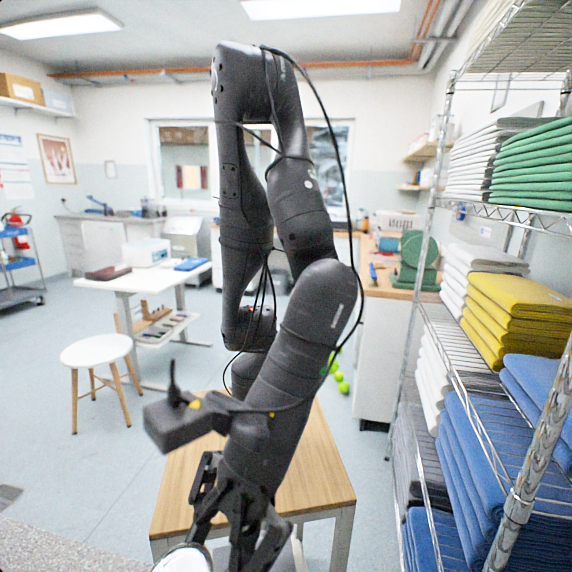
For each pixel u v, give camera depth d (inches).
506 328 27.13
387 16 94.85
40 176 148.59
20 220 137.11
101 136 163.85
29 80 129.07
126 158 164.78
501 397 37.22
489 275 34.58
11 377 83.92
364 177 143.31
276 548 11.35
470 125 77.16
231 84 14.70
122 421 70.23
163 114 153.45
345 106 135.80
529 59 33.72
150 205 150.50
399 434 53.45
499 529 18.35
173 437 8.93
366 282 63.73
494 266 36.54
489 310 30.43
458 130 86.94
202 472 13.97
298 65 12.10
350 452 64.42
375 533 49.29
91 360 62.36
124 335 72.93
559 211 17.66
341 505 22.20
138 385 77.33
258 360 24.23
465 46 87.74
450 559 34.93
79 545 16.14
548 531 23.28
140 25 106.29
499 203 26.64
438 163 44.34
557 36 28.24
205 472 14.03
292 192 13.92
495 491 24.44
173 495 22.08
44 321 117.18
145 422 9.61
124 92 154.05
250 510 11.91
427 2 86.74
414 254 57.88
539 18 25.51
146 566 15.40
